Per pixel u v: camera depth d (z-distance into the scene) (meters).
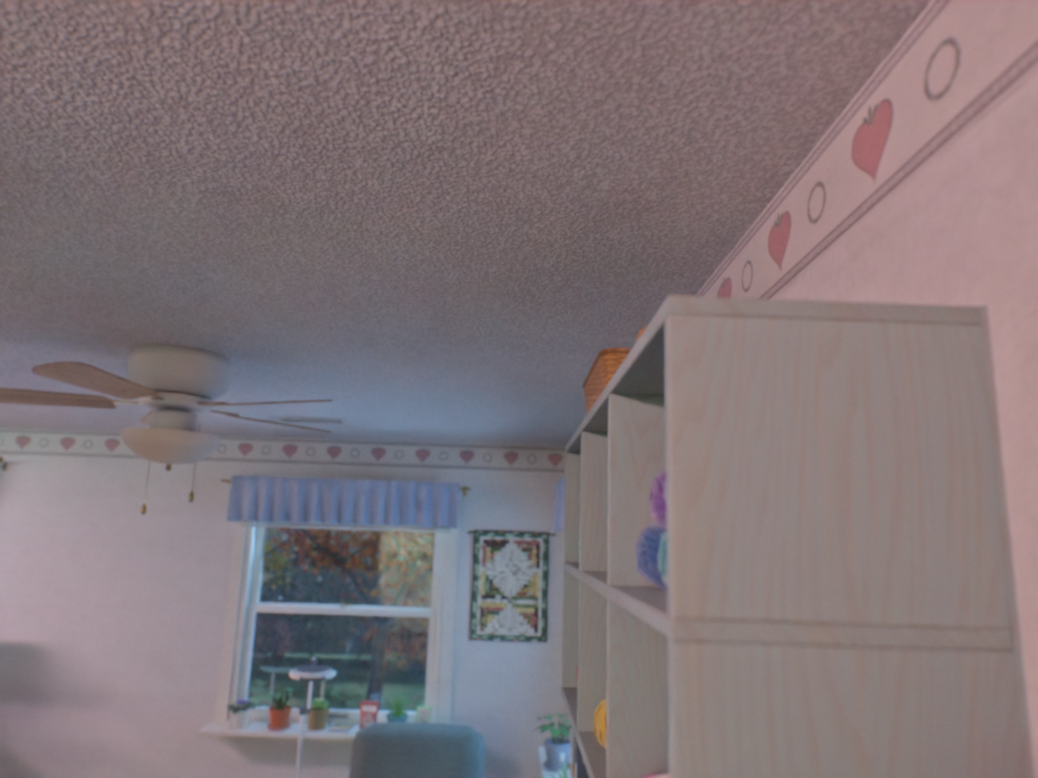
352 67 0.745
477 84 0.767
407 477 3.890
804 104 0.783
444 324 1.666
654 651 0.786
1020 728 0.482
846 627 0.494
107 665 3.680
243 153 0.925
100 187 1.033
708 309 0.537
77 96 0.812
